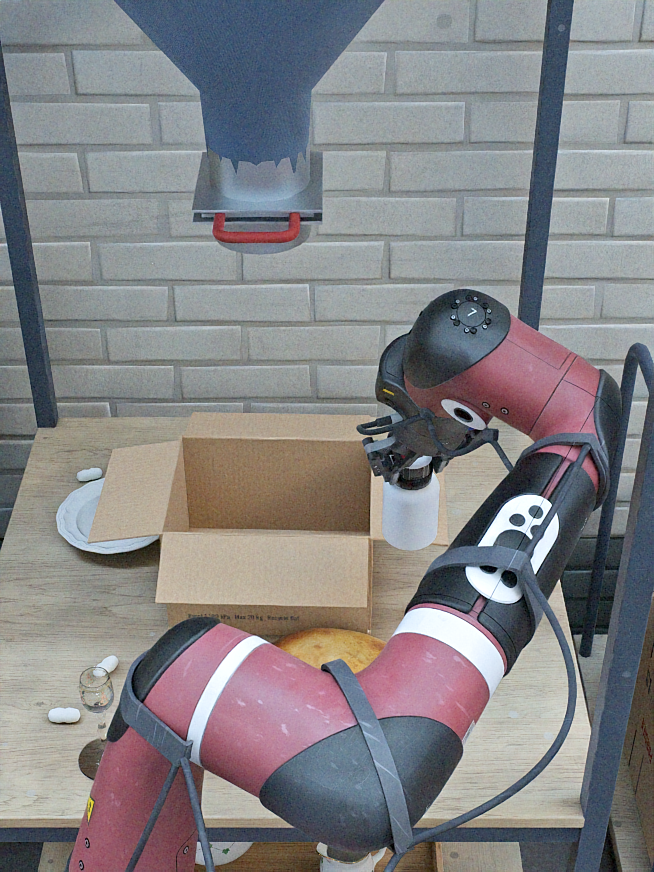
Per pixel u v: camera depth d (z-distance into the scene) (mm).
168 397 2182
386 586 1806
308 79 1325
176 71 1849
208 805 1512
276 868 1963
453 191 1960
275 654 965
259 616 1712
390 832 908
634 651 1336
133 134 1905
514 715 1618
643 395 2175
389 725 916
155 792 994
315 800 902
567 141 1911
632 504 1248
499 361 1140
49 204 1974
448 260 2025
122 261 2029
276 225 1433
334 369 2146
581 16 1800
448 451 1211
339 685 944
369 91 1867
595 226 1989
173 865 1035
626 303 2071
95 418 2132
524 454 1123
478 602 994
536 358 1140
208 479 1841
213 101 1357
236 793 1525
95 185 1953
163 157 1927
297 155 1402
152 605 1779
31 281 1953
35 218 1987
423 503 1461
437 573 1022
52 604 1782
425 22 1808
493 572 1004
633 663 1346
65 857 1988
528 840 1525
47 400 2081
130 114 1887
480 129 1900
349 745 904
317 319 2089
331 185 1952
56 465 2031
